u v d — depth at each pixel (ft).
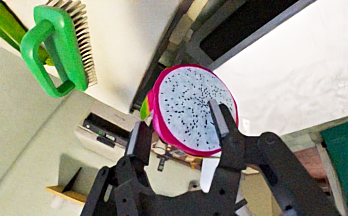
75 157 3.026
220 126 0.258
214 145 0.347
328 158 4.629
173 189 3.926
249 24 1.895
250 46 0.713
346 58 0.532
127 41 0.537
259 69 0.814
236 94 1.052
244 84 0.951
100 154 3.236
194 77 0.407
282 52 0.670
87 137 2.247
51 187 2.033
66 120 3.310
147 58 0.593
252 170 3.608
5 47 0.714
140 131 0.354
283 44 0.632
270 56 0.717
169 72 0.378
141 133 0.356
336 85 0.679
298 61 0.672
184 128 0.330
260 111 1.124
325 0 0.392
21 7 0.442
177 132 0.320
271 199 3.030
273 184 0.186
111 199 0.283
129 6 0.411
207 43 2.408
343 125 3.834
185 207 0.171
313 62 0.637
